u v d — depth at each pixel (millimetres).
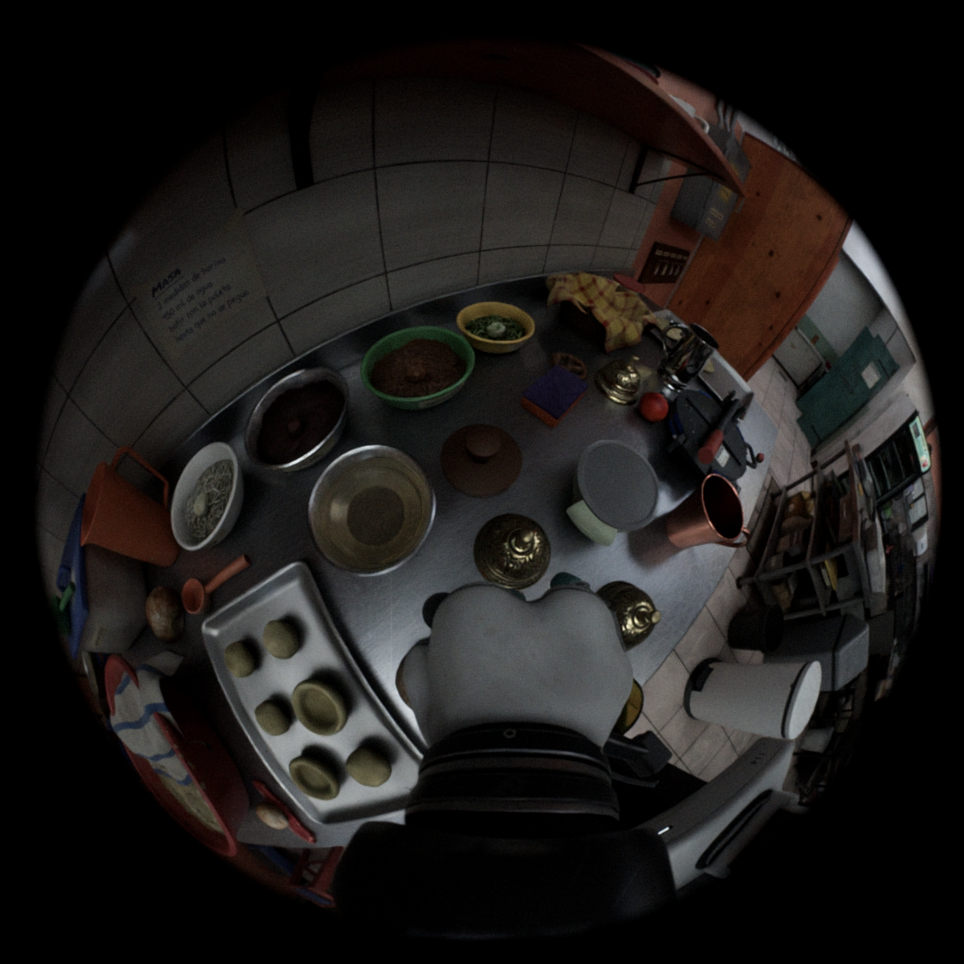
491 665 74
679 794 221
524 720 60
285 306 300
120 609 128
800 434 1997
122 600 141
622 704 72
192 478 293
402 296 431
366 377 364
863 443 859
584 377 467
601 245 548
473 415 423
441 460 372
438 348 441
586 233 489
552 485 387
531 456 402
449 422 415
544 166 279
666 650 300
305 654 265
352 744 223
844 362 1144
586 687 70
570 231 467
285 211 171
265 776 160
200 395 285
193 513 275
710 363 574
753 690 580
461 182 270
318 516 309
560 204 383
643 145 220
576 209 408
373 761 193
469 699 67
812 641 670
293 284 279
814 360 1997
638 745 88
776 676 517
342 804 171
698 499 295
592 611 90
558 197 363
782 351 2555
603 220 462
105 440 133
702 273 796
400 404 368
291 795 147
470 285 495
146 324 120
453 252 402
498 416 426
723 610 1135
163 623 189
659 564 351
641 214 470
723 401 441
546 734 52
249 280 220
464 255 420
